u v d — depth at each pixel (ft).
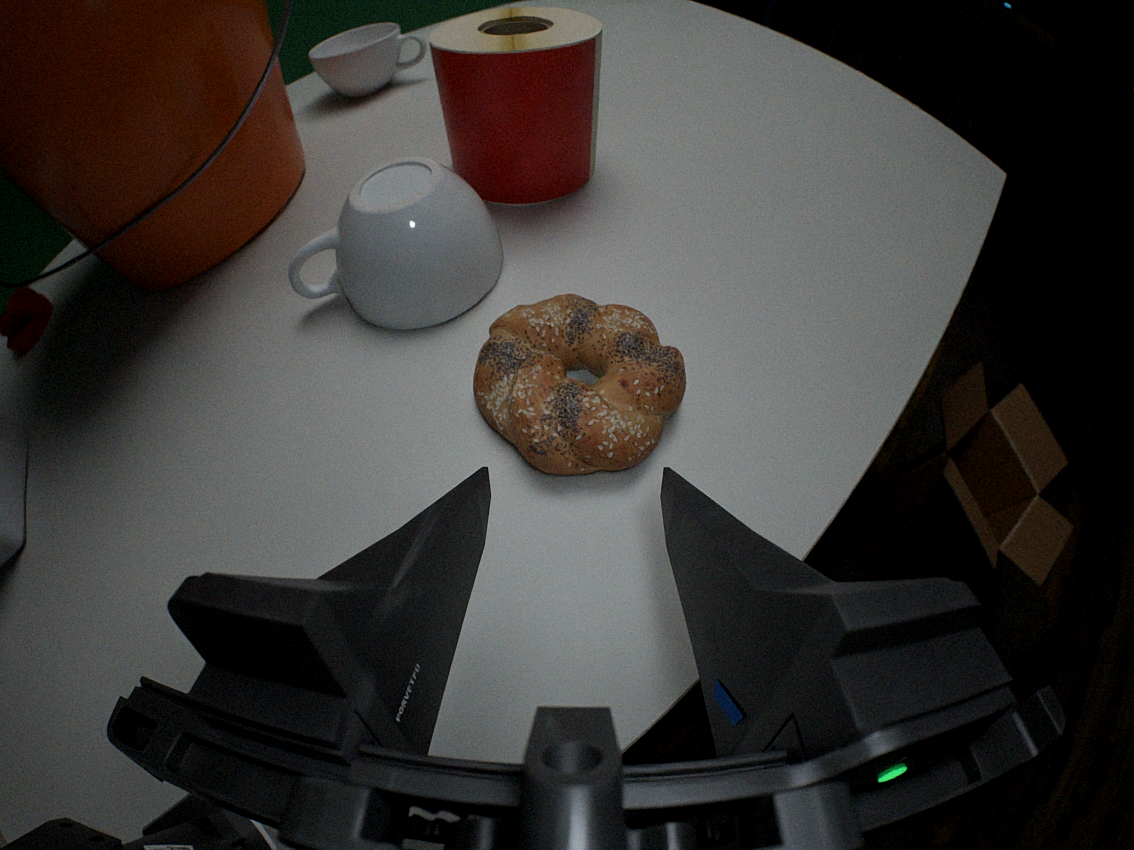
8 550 0.528
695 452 0.654
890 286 0.801
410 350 0.730
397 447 0.661
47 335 0.823
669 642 0.549
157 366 0.742
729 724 0.254
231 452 0.661
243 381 0.717
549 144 0.747
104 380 0.737
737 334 0.738
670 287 0.779
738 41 1.402
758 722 0.215
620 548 0.600
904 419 3.630
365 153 0.996
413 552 0.273
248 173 0.744
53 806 0.351
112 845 0.190
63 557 0.571
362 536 0.608
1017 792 1.884
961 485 1.866
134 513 0.614
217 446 0.666
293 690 0.182
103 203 0.526
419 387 0.702
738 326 0.745
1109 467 3.270
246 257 0.854
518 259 0.808
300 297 0.791
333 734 0.165
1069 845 1.037
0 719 0.398
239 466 0.651
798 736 0.169
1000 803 1.962
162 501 0.624
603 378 0.617
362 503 0.627
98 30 0.271
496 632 0.558
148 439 0.673
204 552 0.592
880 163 1.020
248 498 0.629
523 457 0.653
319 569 0.588
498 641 0.553
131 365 0.748
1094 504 3.129
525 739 0.502
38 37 0.196
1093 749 1.462
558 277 0.788
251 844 0.375
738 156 0.970
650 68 1.200
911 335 0.748
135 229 0.622
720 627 0.274
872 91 1.297
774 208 0.885
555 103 0.669
